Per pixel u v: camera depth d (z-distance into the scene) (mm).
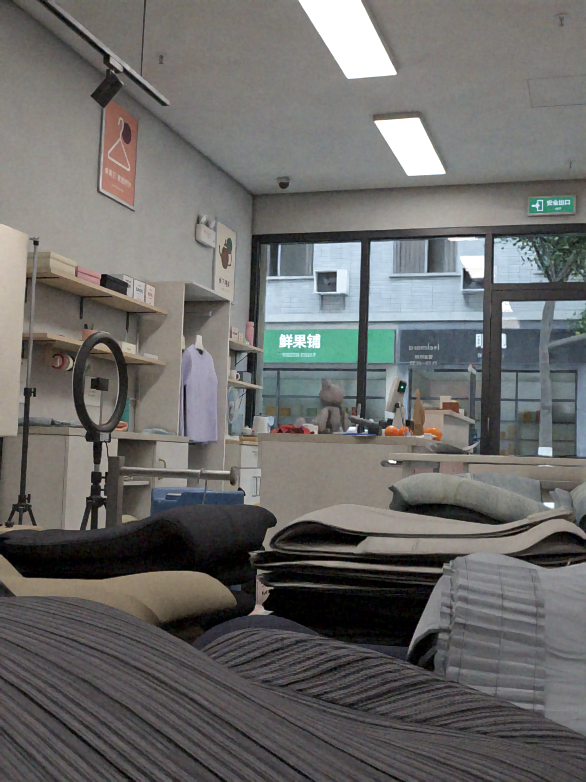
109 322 5704
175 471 1872
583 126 6168
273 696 283
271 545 1068
